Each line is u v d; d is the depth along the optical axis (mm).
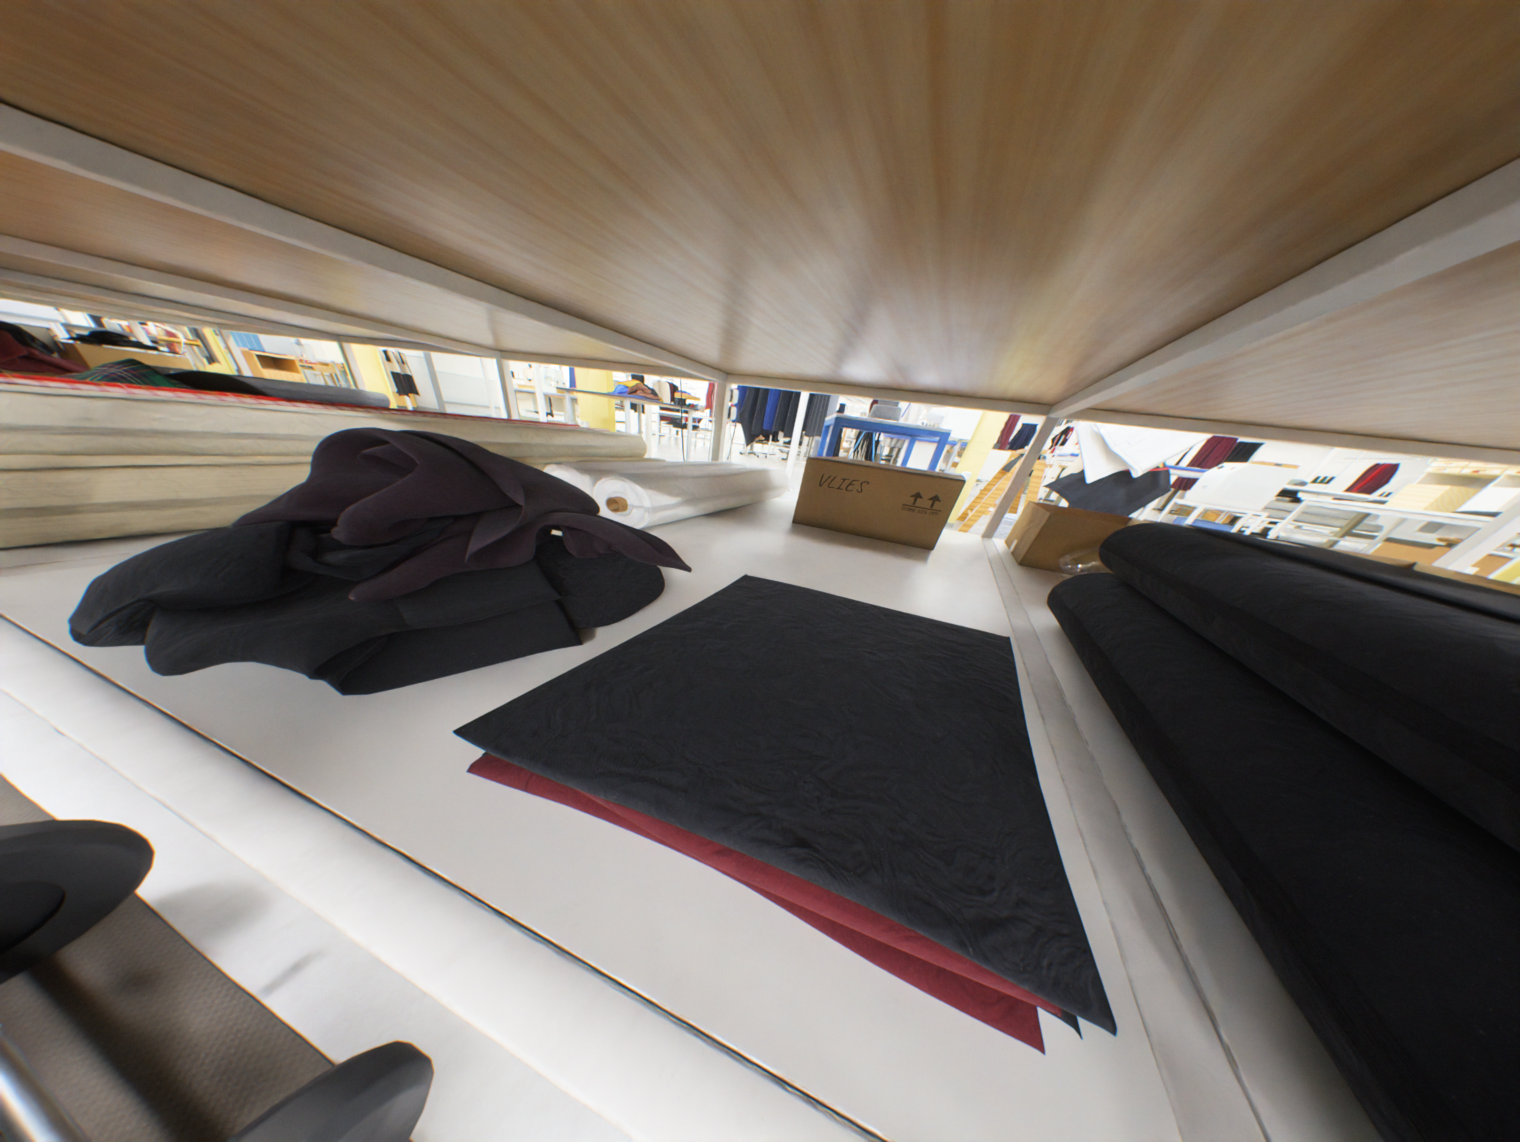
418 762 300
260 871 224
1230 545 457
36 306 2826
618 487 899
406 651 356
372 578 408
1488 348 453
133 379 940
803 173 314
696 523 1126
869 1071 181
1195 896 280
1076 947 192
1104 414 1212
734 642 421
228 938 374
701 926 225
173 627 321
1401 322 421
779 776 260
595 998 193
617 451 1407
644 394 3128
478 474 464
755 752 277
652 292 668
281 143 374
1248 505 3323
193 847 439
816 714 326
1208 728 321
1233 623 353
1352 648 263
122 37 271
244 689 345
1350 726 252
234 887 410
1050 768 382
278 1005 339
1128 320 513
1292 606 318
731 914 233
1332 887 207
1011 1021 198
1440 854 202
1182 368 570
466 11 219
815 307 630
